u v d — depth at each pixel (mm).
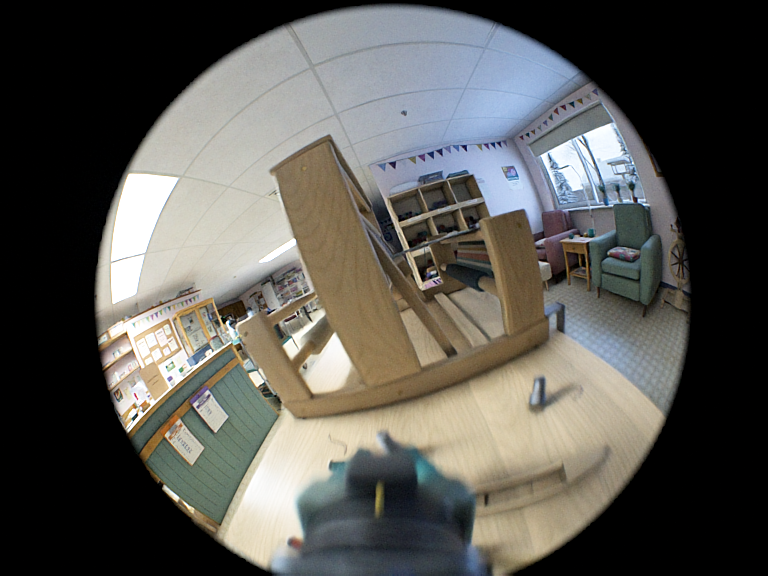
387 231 6868
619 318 723
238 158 848
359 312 304
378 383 342
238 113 426
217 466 517
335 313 305
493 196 2258
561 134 978
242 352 5618
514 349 321
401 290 323
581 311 1133
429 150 2104
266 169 1244
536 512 57
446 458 200
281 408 1603
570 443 113
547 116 946
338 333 315
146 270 784
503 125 1506
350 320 308
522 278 283
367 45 287
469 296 757
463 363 328
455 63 482
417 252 2198
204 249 1754
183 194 661
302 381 360
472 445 203
